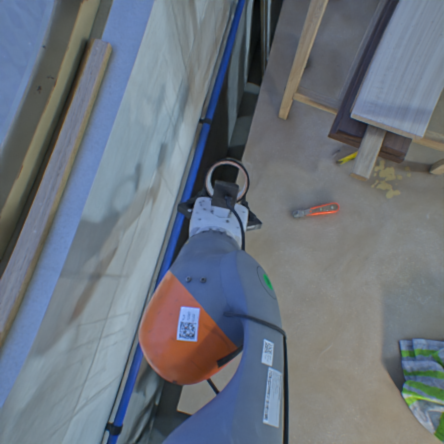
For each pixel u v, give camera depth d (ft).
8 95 1.248
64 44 1.366
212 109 3.003
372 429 2.403
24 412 1.323
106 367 2.129
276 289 2.612
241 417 0.938
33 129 1.289
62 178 1.310
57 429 1.666
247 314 1.088
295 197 2.772
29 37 1.296
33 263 1.254
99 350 1.918
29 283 1.261
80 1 1.405
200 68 2.616
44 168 1.360
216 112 3.841
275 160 2.847
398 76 2.186
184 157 2.797
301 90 2.531
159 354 1.140
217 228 1.723
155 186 2.182
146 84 1.638
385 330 2.535
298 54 2.146
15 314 1.231
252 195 2.783
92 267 1.537
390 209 2.735
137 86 1.541
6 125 1.265
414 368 2.384
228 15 3.203
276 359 1.079
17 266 1.237
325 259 2.656
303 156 2.849
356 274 2.627
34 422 1.425
